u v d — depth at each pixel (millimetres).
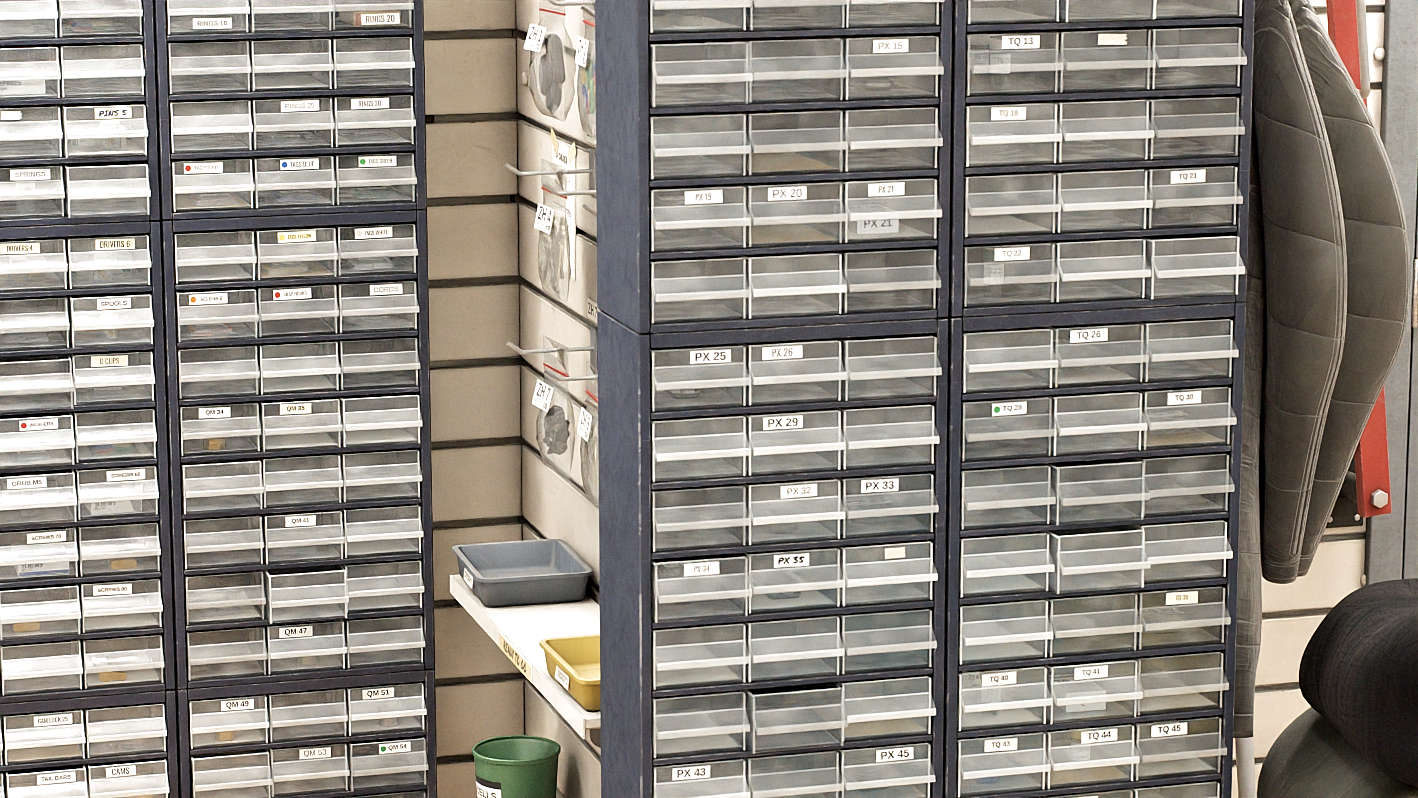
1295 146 3461
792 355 3241
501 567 4048
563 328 4011
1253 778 4428
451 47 4134
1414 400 4594
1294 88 3464
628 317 3220
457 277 4189
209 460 3992
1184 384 3359
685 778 3291
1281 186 3473
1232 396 3377
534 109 4086
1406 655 3259
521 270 4197
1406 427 4585
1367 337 3587
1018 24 3241
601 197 3290
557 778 4168
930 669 3339
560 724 4137
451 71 4139
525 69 4118
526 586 3895
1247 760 4424
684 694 3272
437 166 4156
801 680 3303
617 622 3324
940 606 3329
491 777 4013
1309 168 3455
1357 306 3581
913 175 3239
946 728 3356
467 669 4286
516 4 4144
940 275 3265
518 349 3849
